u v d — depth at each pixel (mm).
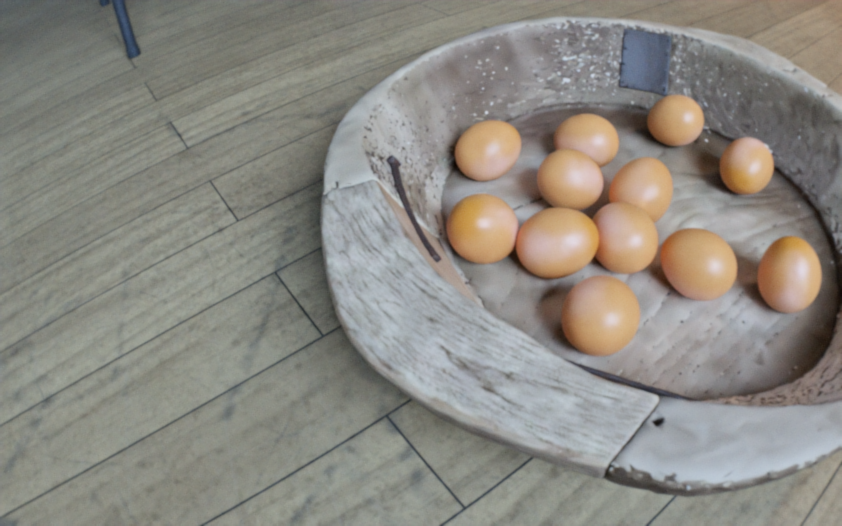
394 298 257
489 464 296
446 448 305
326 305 386
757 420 196
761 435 191
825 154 378
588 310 282
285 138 539
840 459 264
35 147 592
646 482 196
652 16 730
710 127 459
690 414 202
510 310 338
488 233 333
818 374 269
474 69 457
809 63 635
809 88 388
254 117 574
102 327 381
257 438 315
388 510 281
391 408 326
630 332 282
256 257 423
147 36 811
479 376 225
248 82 636
